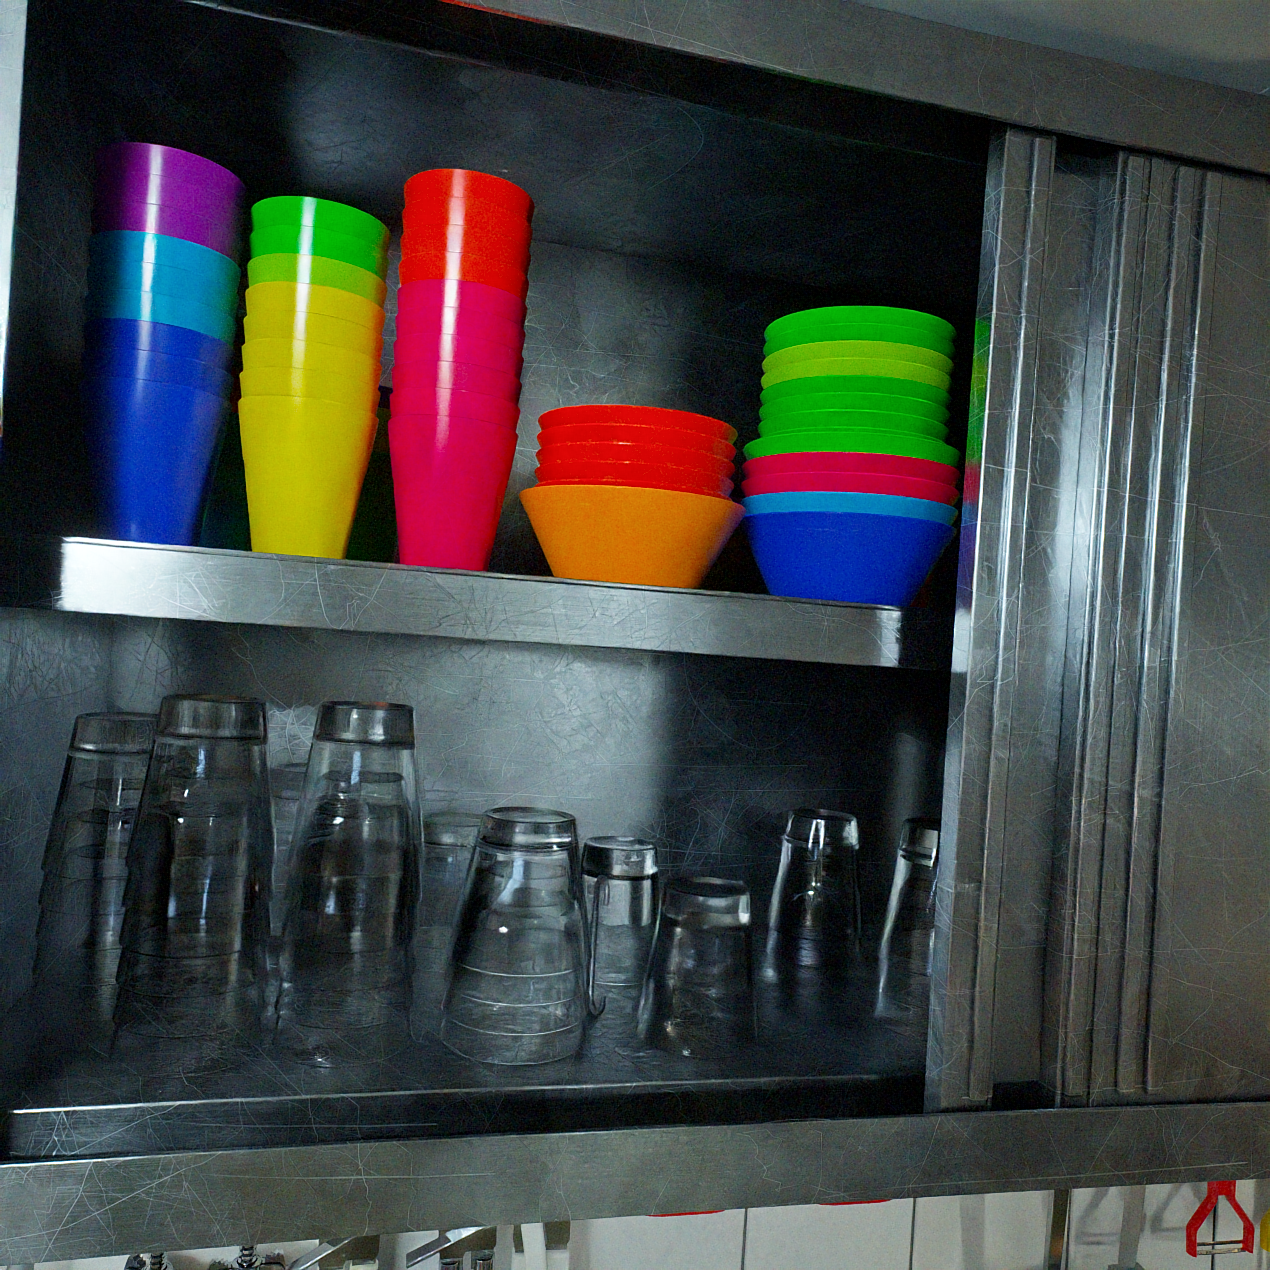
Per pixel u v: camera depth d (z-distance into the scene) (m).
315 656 0.813
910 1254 0.948
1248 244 0.601
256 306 0.559
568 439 0.604
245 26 0.575
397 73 0.611
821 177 0.704
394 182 0.761
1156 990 0.585
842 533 0.625
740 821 0.899
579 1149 0.503
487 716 0.846
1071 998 0.574
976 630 0.561
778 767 0.907
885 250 0.822
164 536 0.553
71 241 0.618
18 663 0.577
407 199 0.592
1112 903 0.581
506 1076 0.560
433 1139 0.487
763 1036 0.643
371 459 0.710
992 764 0.560
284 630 0.807
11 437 0.542
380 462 0.713
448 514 0.579
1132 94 0.574
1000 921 0.566
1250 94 0.593
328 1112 0.525
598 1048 0.606
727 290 0.893
